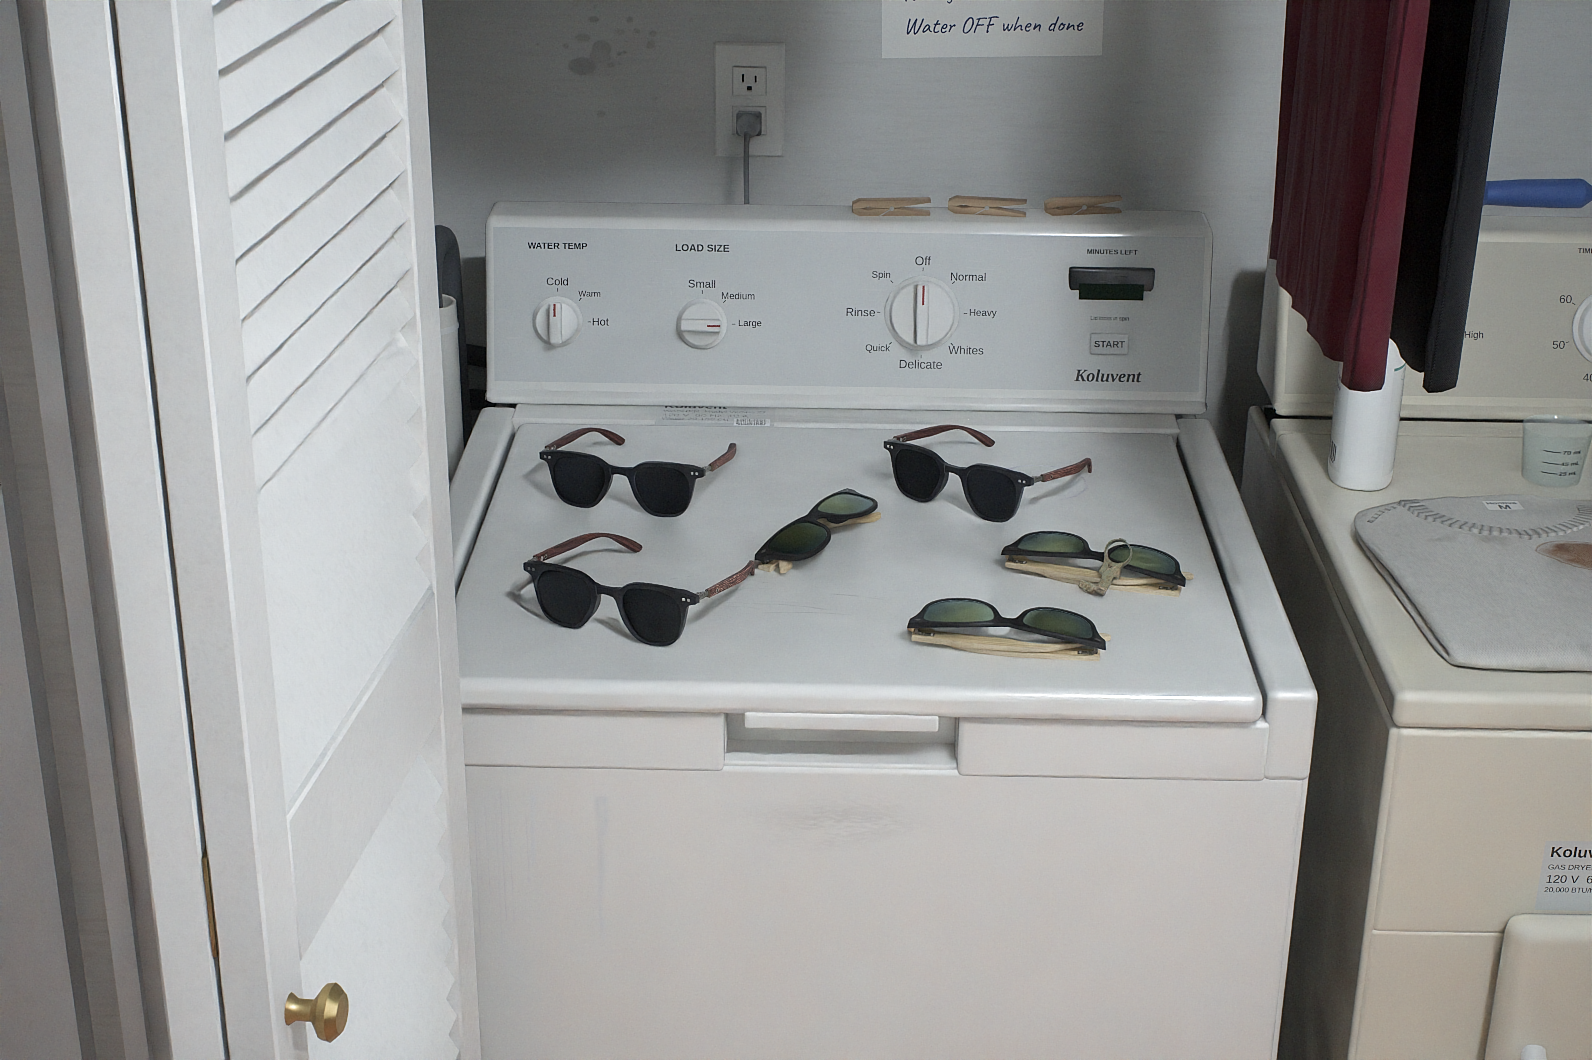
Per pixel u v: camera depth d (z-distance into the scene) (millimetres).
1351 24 1498
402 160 1369
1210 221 2346
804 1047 1798
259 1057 1228
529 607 1776
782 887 1739
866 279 2158
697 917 1752
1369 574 1846
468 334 2415
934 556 1869
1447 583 1786
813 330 2168
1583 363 2156
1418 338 1532
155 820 1170
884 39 2279
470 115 2321
